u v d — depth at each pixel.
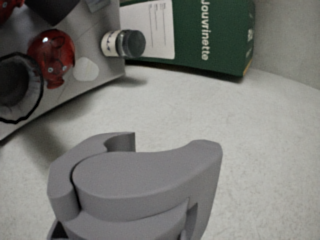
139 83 0.467
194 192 0.075
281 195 0.151
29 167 0.201
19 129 0.294
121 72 0.478
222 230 0.131
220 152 0.101
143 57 0.587
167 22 0.456
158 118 0.305
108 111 0.336
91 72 0.388
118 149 0.132
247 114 0.307
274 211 0.136
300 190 0.148
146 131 0.274
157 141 0.251
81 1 0.284
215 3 0.344
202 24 0.401
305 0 0.313
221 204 0.157
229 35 0.377
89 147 0.096
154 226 0.055
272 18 0.459
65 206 0.050
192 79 0.482
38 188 0.171
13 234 0.105
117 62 0.452
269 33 0.503
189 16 0.407
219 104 0.345
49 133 0.277
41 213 0.141
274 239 0.109
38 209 0.145
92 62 0.381
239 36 0.362
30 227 0.122
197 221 0.089
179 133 0.266
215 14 0.363
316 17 0.321
